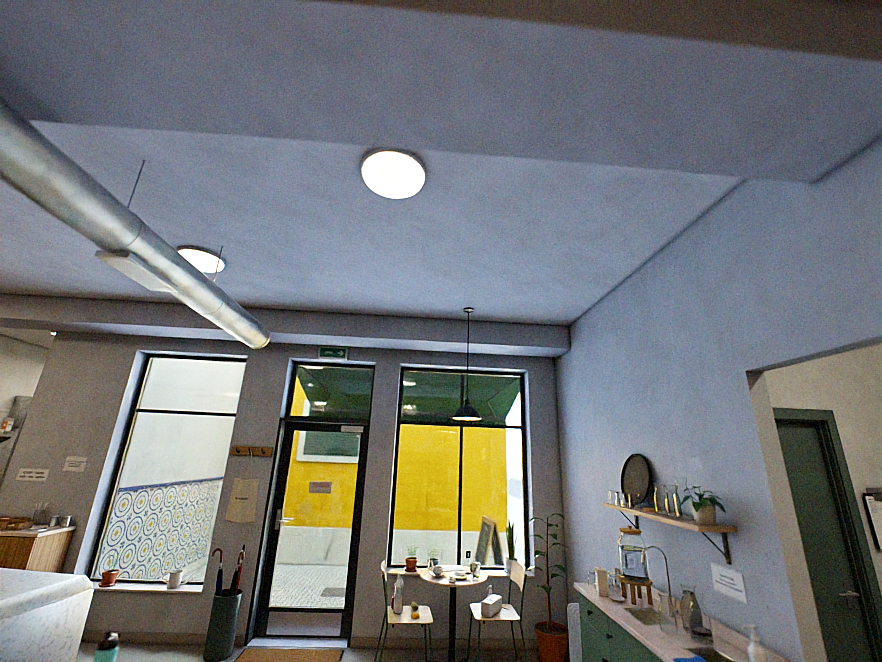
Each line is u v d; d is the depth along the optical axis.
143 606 3.491
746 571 1.779
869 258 1.352
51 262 3.098
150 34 1.093
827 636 2.161
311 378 4.903
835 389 2.573
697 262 2.224
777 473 1.713
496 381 4.914
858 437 2.479
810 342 1.547
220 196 2.208
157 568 4.680
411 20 1.037
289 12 1.027
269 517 3.861
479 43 1.089
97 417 3.963
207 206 2.304
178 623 3.470
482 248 2.656
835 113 1.252
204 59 1.160
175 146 1.848
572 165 1.876
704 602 2.021
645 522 2.578
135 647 3.324
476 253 2.725
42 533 3.307
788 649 1.556
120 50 1.140
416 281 3.200
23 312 3.759
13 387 5.512
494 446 6.770
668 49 1.082
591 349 3.547
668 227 2.336
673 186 1.989
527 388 4.411
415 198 2.165
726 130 1.337
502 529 6.365
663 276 2.536
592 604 2.429
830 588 2.241
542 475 4.091
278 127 1.401
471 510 6.423
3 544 3.223
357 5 1.006
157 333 4.054
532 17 1.030
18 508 3.659
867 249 1.360
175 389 4.868
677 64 1.122
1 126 1.186
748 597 1.759
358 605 3.613
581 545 3.518
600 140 1.404
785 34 1.085
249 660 3.190
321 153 1.862
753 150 1.417
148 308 3.859
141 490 4.337
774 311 1.716
